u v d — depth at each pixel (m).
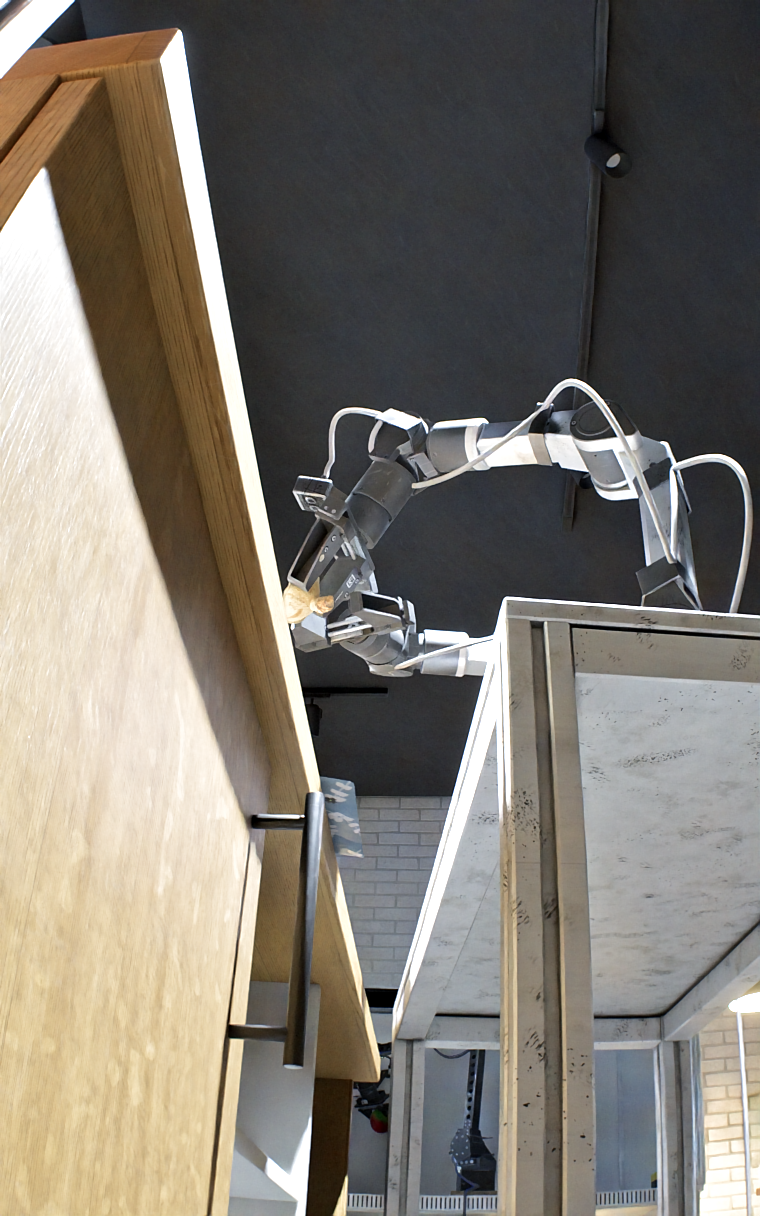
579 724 0.712
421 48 2.571
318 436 3.735
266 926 0.975
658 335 3.287
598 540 4.072
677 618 0.630
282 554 4.239
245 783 0.627
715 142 2.711
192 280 0.424
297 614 1.153
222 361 0.469
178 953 0.458
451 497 3.938
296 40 2.568
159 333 0.438
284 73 2.651
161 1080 0.417
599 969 1.108
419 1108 1.171
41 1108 0.284
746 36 2.427
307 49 2.589
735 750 0.732
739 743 0.725
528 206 2.954
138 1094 0.383
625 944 1.044
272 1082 1.035
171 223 0.402
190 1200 0.447
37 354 0.303
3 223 0.272
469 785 0.745
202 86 2.687
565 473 3.805
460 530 4.075
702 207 2.891
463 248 3.089
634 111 2.666
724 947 1.055
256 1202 0.946
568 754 0.565
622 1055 3.872
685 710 0.627
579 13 2.444
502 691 0.619
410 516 4.030
